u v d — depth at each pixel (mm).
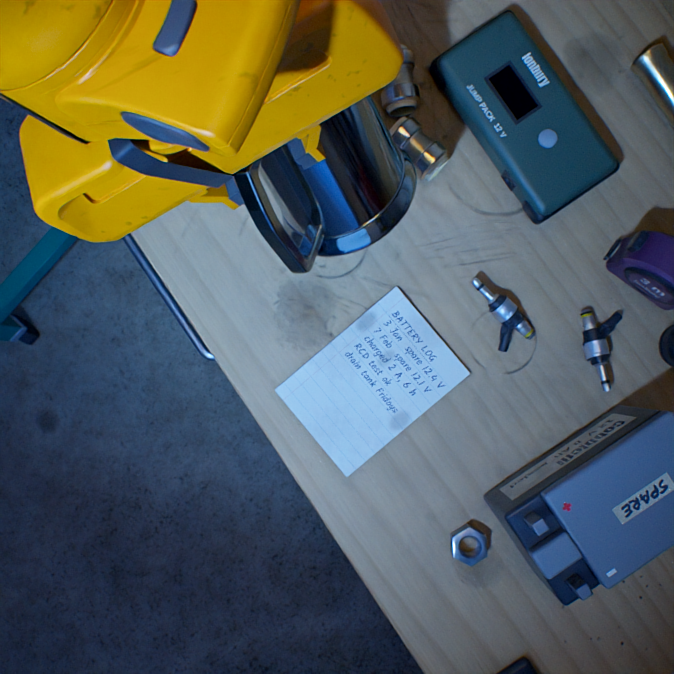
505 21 595
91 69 239
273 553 1436
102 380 1452
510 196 628
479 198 629
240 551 1438
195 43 234
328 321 634
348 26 295
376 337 626
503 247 628
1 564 1459
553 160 593
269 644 1435
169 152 319
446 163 630
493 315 617
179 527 1444
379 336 626
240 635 1437
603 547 519
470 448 628
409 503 629
